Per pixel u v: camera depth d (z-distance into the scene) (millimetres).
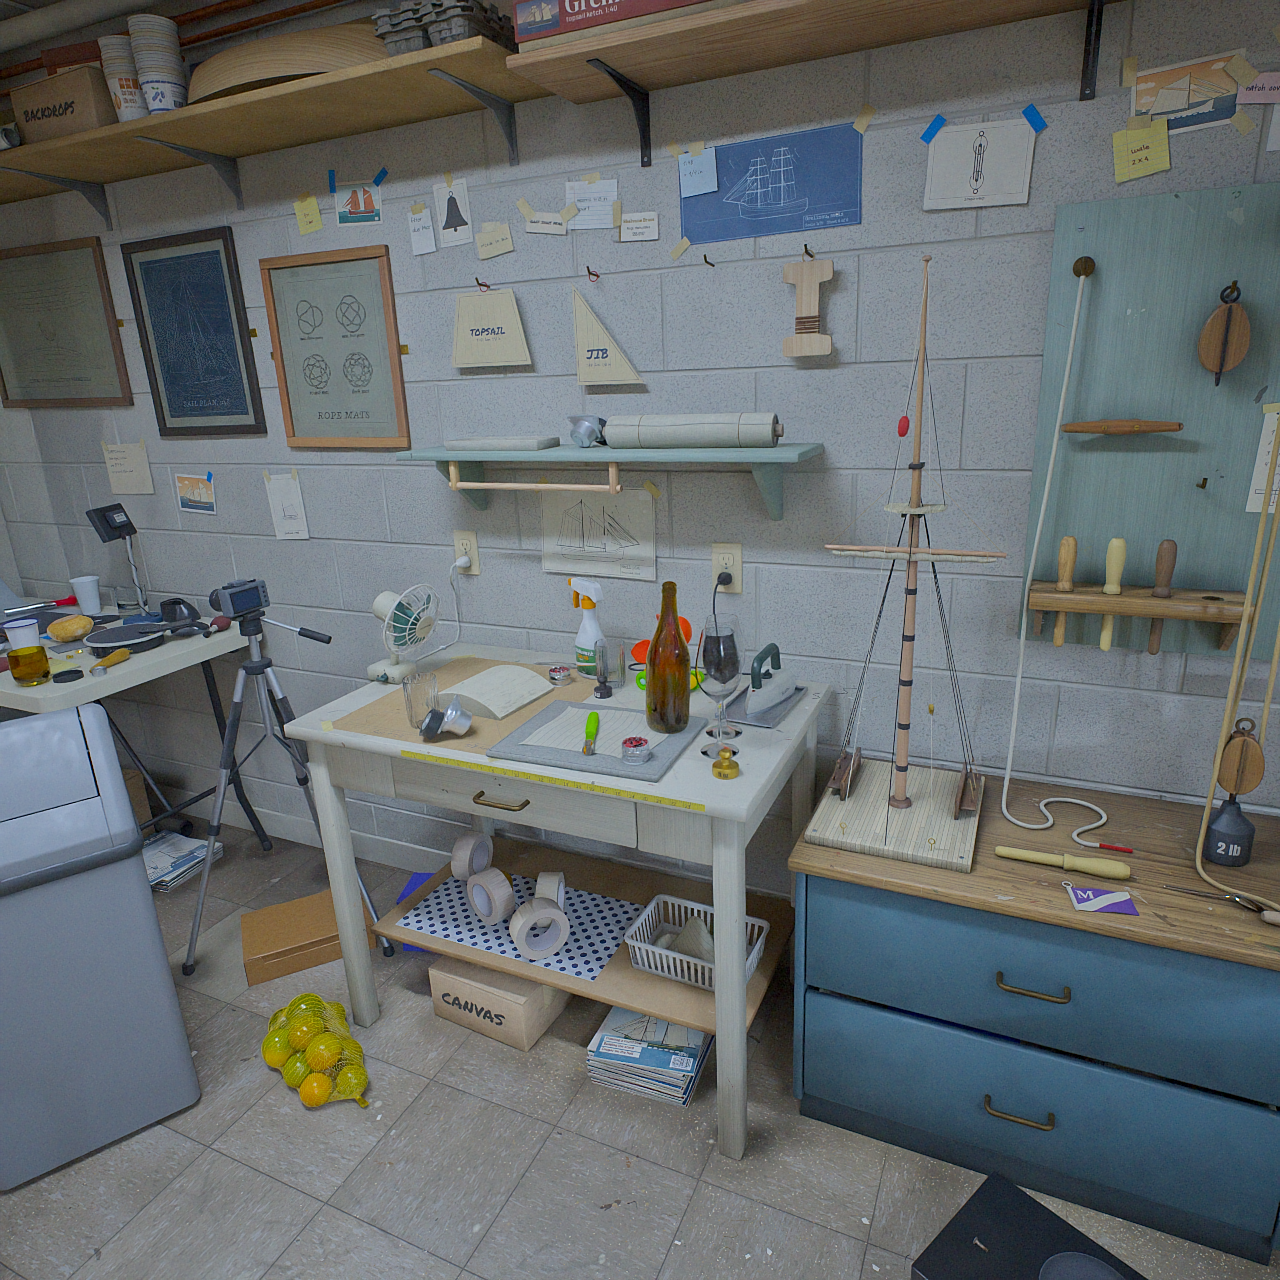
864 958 1501
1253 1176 1321
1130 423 1426
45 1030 1563
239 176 2136
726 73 1583
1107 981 1330
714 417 1682
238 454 2410
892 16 1353
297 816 2758
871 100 1516
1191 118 1340
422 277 2001
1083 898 1341
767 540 1829
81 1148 1646
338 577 2387
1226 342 1334
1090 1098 1398
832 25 1379
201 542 2578
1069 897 1347
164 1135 1704
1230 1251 1393
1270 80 1288
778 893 2074
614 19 1415
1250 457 1405
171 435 2475
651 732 1602
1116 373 1450
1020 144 1439
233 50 1732
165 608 2572
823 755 1918
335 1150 1655
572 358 1899
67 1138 1626
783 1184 1548
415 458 1909
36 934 1521
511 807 1537
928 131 1489
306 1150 1657
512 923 1827
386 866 2618
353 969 1920
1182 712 1587
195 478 2508
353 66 1591
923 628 1744
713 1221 1486
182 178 2213
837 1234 1455
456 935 1932
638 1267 1415
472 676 1982
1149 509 1487
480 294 1919
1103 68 1369
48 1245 1493
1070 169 1424
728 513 1849
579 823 1527
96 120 1908
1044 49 1394
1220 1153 1333
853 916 1487
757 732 1614
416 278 2007
